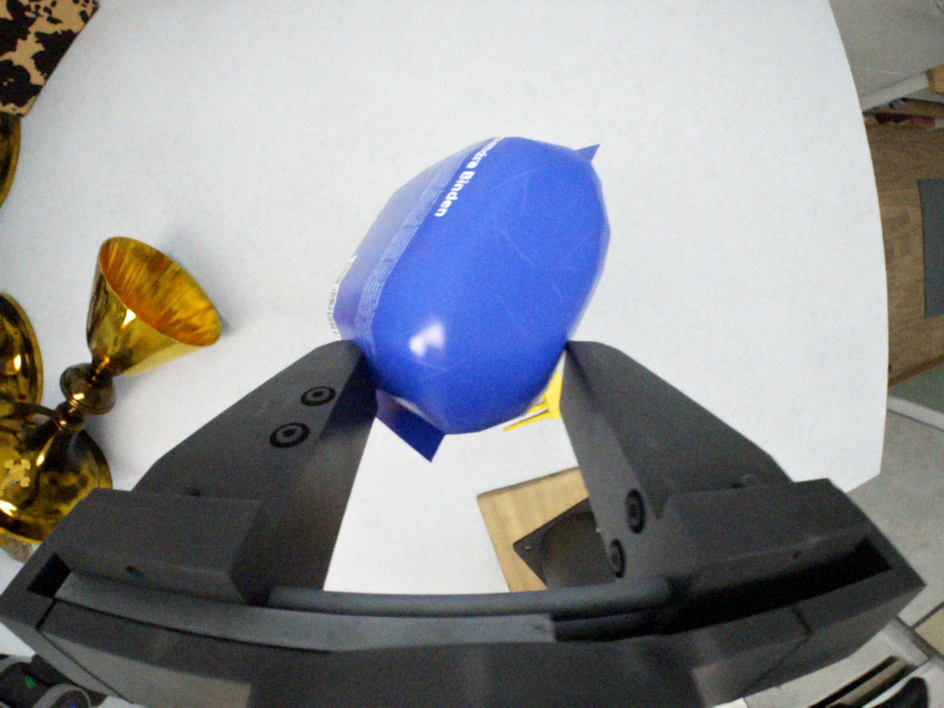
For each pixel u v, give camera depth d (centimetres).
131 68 19.8
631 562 6.9
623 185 26.2
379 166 24.4
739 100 25.3
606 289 27.8
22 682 17.2
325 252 25.3
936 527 66.3
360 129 23.6
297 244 25.0
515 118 24.5
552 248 10.5
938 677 42.0
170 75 20.6
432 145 24.4
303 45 21.6
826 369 31.3
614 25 23.3
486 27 22.7
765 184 27.0
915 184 111.2
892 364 127.7
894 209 112.7
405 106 23.6
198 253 24.2
